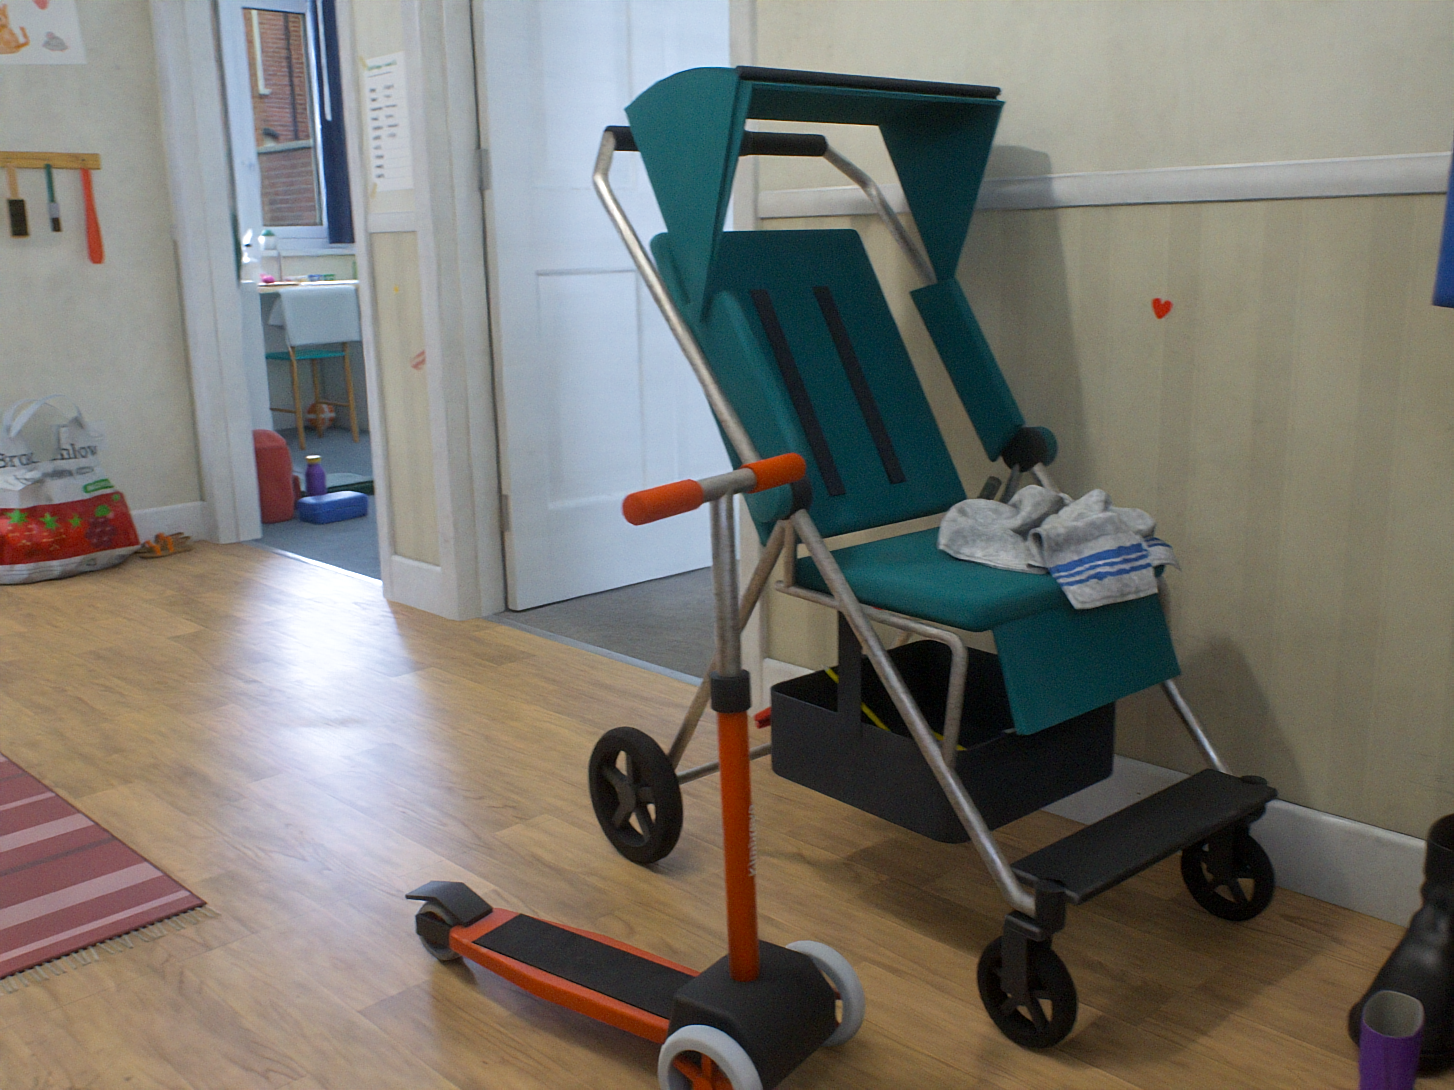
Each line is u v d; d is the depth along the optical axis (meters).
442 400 3.150
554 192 3.210
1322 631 1.767
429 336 3.133
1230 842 1.729
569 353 3.311
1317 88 1.658
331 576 3.740
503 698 2.702
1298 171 1.685
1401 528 1.674
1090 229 1.907
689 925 1.790
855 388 1.913
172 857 2.026
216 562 3.940
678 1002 1.393
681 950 1.728
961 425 2.122
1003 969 1.492
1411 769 1.715
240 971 1.701
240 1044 1.545
